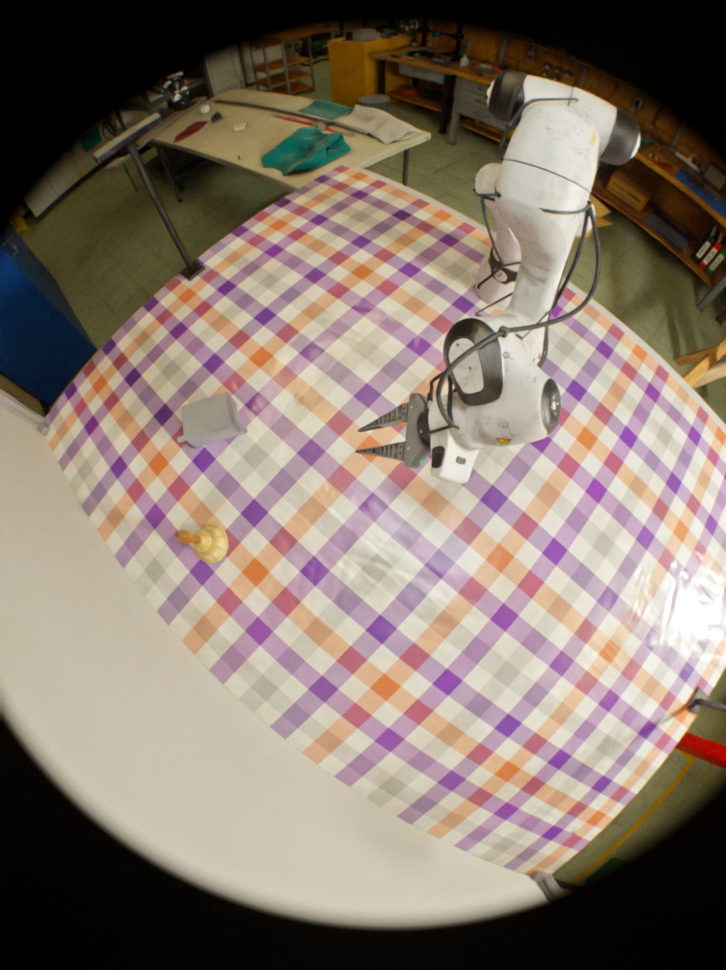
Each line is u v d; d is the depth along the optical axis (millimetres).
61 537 626
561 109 283
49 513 641
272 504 842
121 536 814
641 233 2291
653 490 861
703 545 826
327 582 804
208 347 939
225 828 337
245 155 1398
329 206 1079
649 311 2072
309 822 472
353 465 866
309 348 937
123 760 320
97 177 2575
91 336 1979
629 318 2045
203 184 2353
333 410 897
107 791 249
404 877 430
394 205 1081
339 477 859
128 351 941
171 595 785
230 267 1011
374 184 1113
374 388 912
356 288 986
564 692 744
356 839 493
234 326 955
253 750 586
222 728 580
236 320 960
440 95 2363
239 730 617
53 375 1744
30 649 329
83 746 281
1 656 266
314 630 778
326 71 3102
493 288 930
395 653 769
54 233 2342
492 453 877
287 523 833
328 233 1043
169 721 478
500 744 714
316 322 957
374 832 549
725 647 751
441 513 843
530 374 484
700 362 1302
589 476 868
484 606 795
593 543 829
